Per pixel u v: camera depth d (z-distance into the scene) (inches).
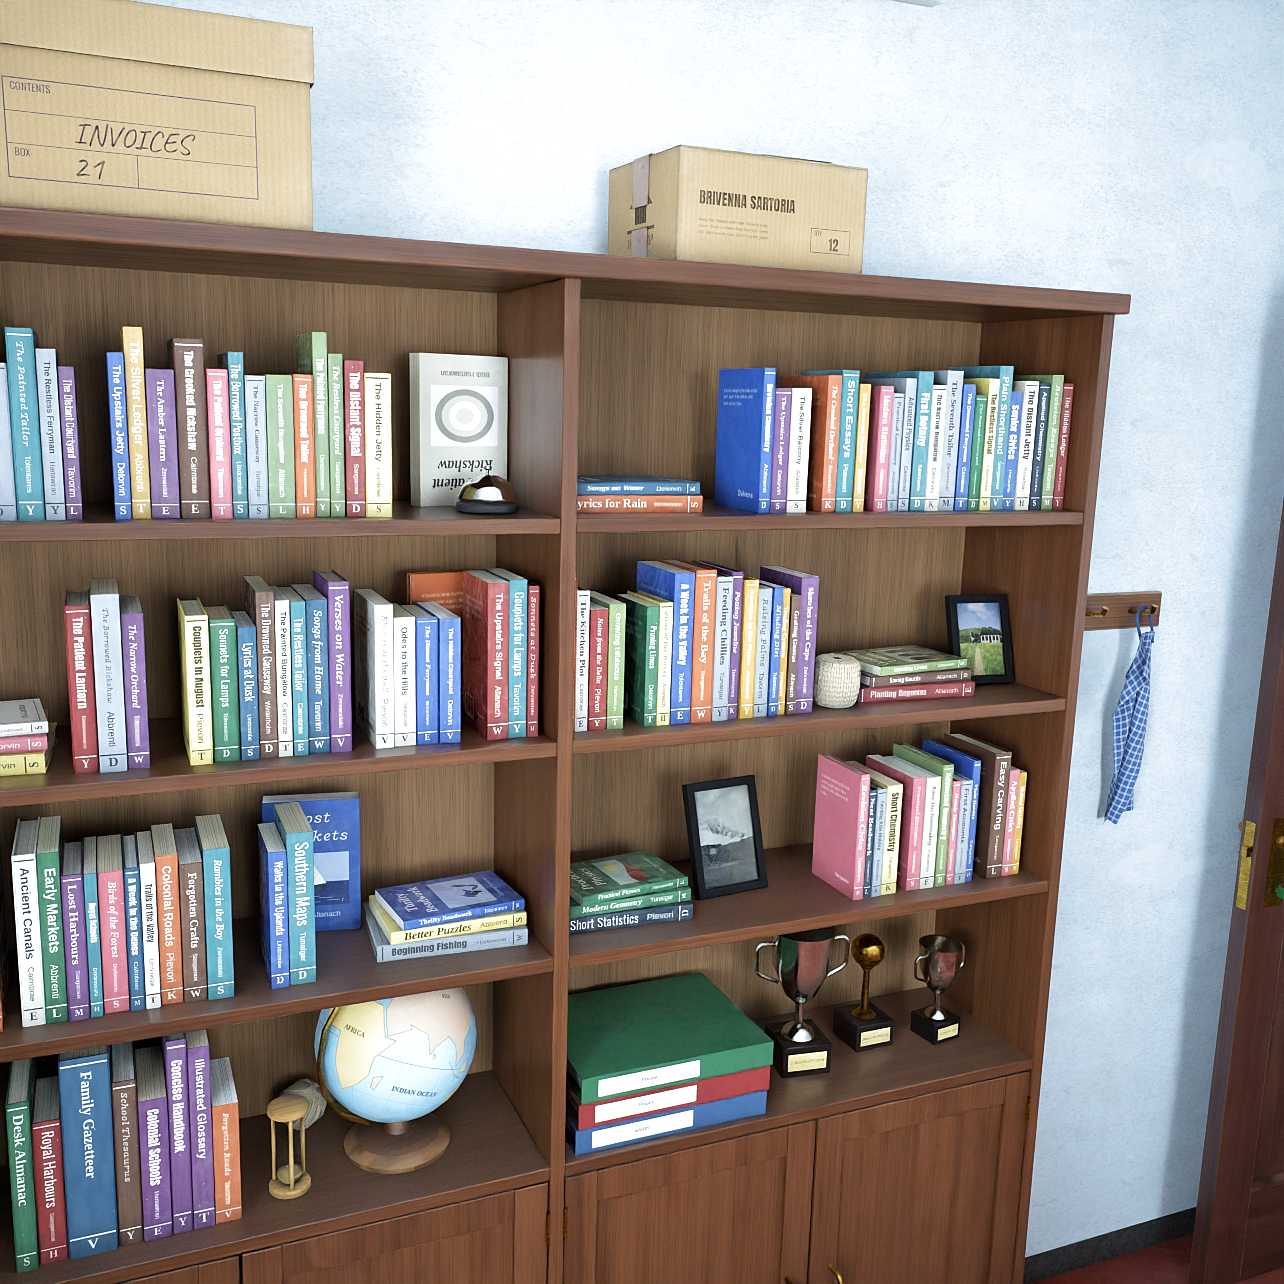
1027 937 83.41
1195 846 103.10
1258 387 96.44
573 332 61.68
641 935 71.06
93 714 57.84
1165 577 96.30
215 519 57.91
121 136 52.76
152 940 60.63
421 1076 67.03
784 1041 80.58
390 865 75.03
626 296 70.95
